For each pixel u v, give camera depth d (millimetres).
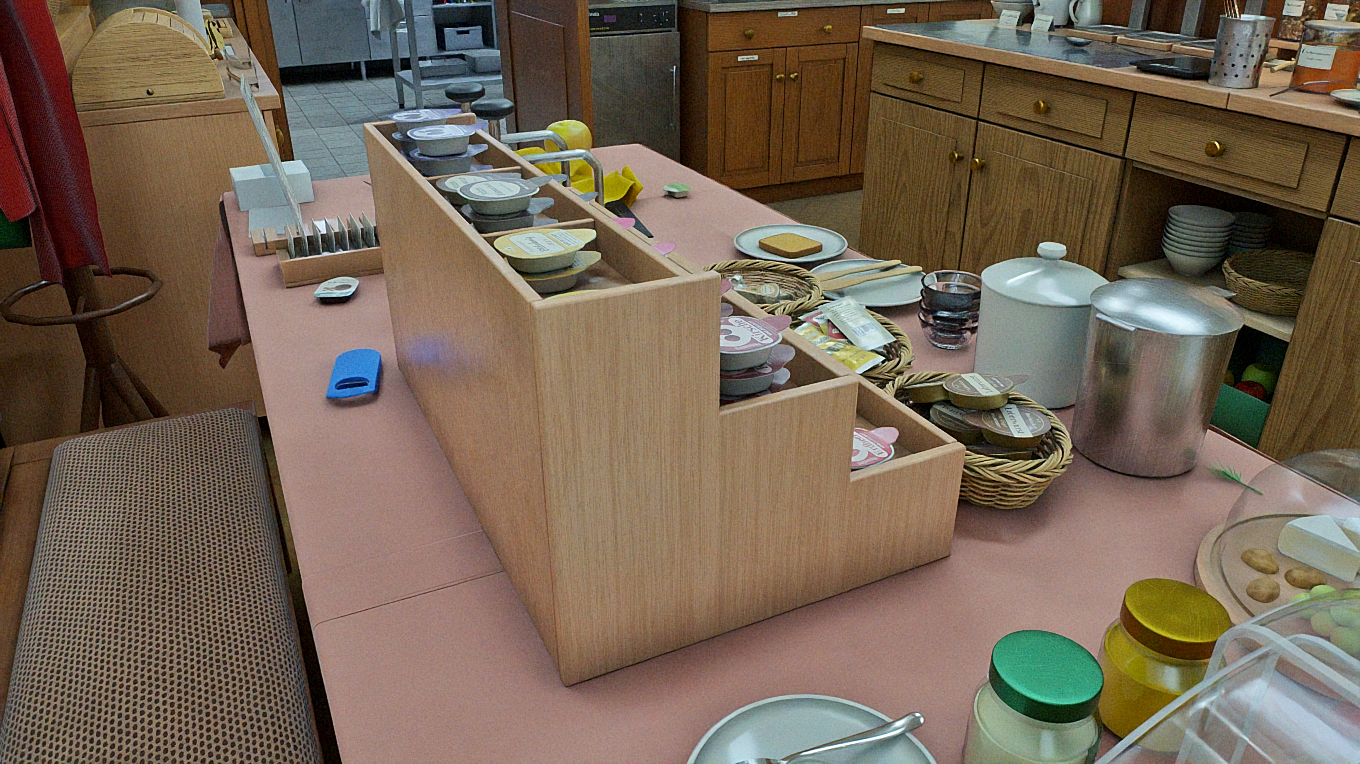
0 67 1420
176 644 1043
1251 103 1858
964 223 2714
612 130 3896
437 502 790
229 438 1473
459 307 658
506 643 639
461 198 735
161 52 1897
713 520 599
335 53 7113
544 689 601
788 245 1322
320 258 1238
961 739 561
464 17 8041
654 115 3950
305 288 1234
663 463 563
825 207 4179
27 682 1006
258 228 1456
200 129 1980
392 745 560
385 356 1045
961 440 792
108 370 1791
